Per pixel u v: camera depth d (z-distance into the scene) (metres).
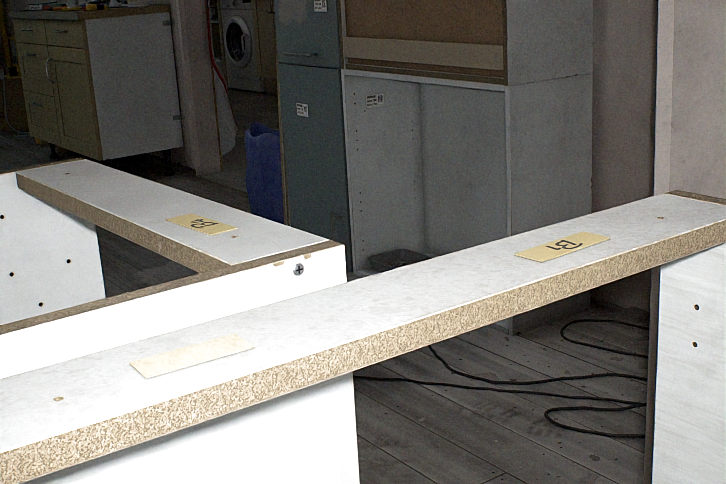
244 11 8.283
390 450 2.160
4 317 1.025
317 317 0.537
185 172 5.280
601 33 2.718
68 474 0.579
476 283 0.577
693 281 0.753
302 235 0.701
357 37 3.092
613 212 0.714
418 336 0.529
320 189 3.457
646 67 2.615
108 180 0.930
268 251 0.667
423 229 3.517
